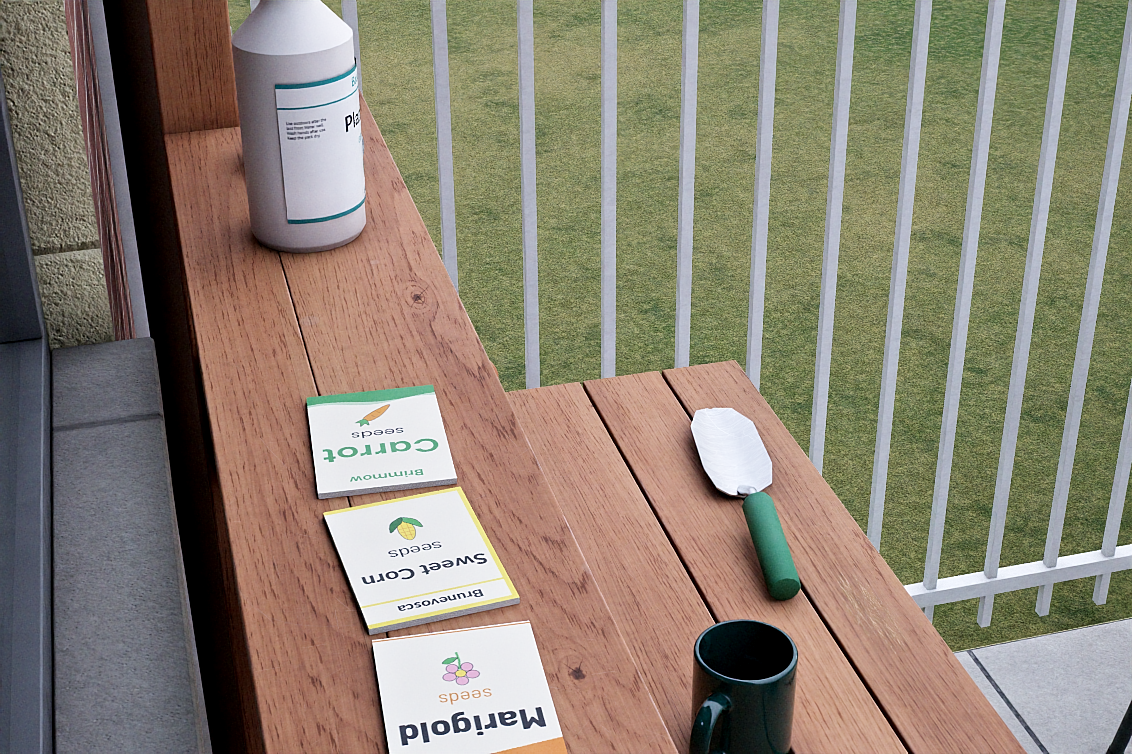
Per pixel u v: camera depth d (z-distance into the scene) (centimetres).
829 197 231.3
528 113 212.9
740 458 169.2
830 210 231.6
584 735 80.7
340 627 88.2
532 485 100.0
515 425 106.1
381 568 92.1
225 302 121.5
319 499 98.9
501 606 89.6
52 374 127.8
